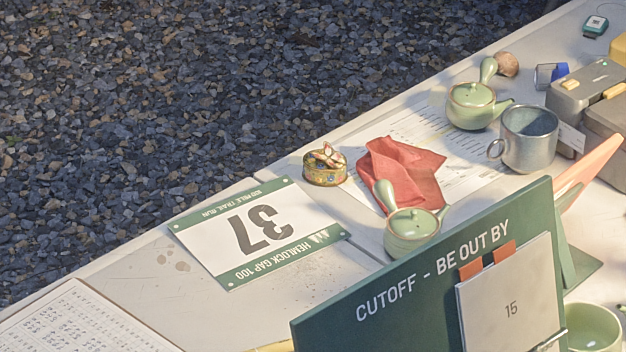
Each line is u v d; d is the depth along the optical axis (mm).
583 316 1795
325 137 2176
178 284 1897
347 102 3572
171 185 3284
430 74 3691
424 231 1911
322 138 2174
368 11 3940
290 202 2039
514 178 2104
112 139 3440
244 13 3912
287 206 2032
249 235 1979
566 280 1895
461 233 1473
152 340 1800
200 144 3419
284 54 3745
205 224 1991
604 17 2488
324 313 1371
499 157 2083
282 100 3585
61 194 3247
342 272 1924
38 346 1786
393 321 1437
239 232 1983
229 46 3776
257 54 3757
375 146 2120
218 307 1862
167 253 1946
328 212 2029
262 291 1890
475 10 3965
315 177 2071
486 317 1517
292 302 1874
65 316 1832
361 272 1925
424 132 2192
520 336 1562
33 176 3299
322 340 1377
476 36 3865
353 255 1954
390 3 3989
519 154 2075
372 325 1418
